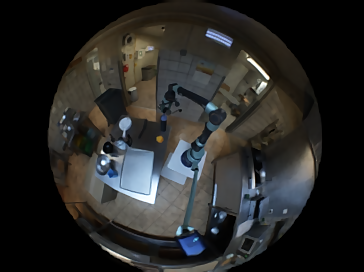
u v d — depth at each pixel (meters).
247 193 0.651
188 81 1.221
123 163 0.534
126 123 0.701
